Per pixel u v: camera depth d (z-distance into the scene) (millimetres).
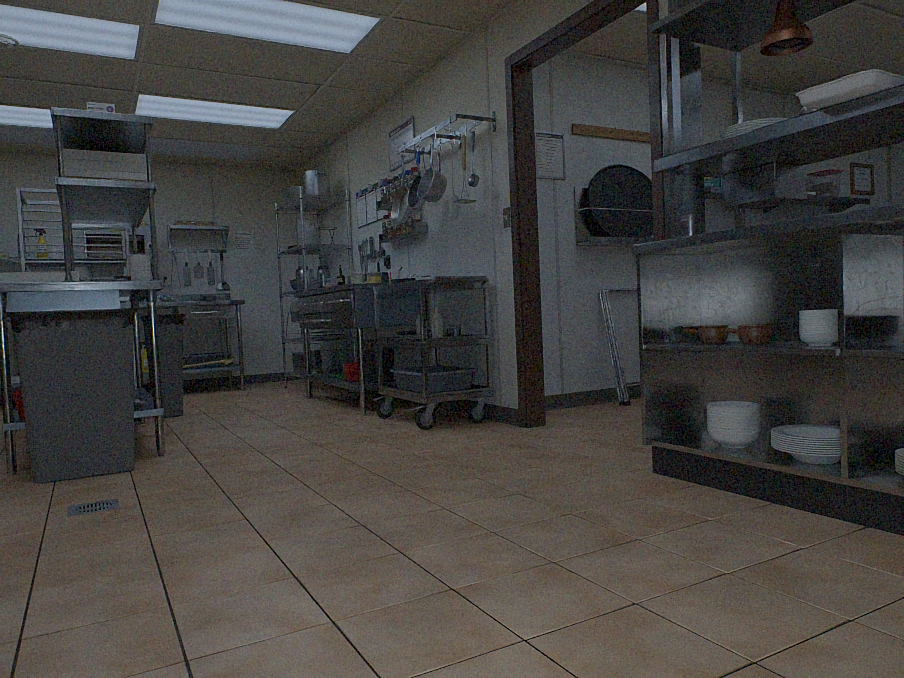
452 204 4453
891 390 2049
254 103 5222
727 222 5292
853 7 3960
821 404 2327
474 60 4106
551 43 3439
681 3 2721
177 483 2849
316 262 7131
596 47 4407
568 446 3265
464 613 1491
